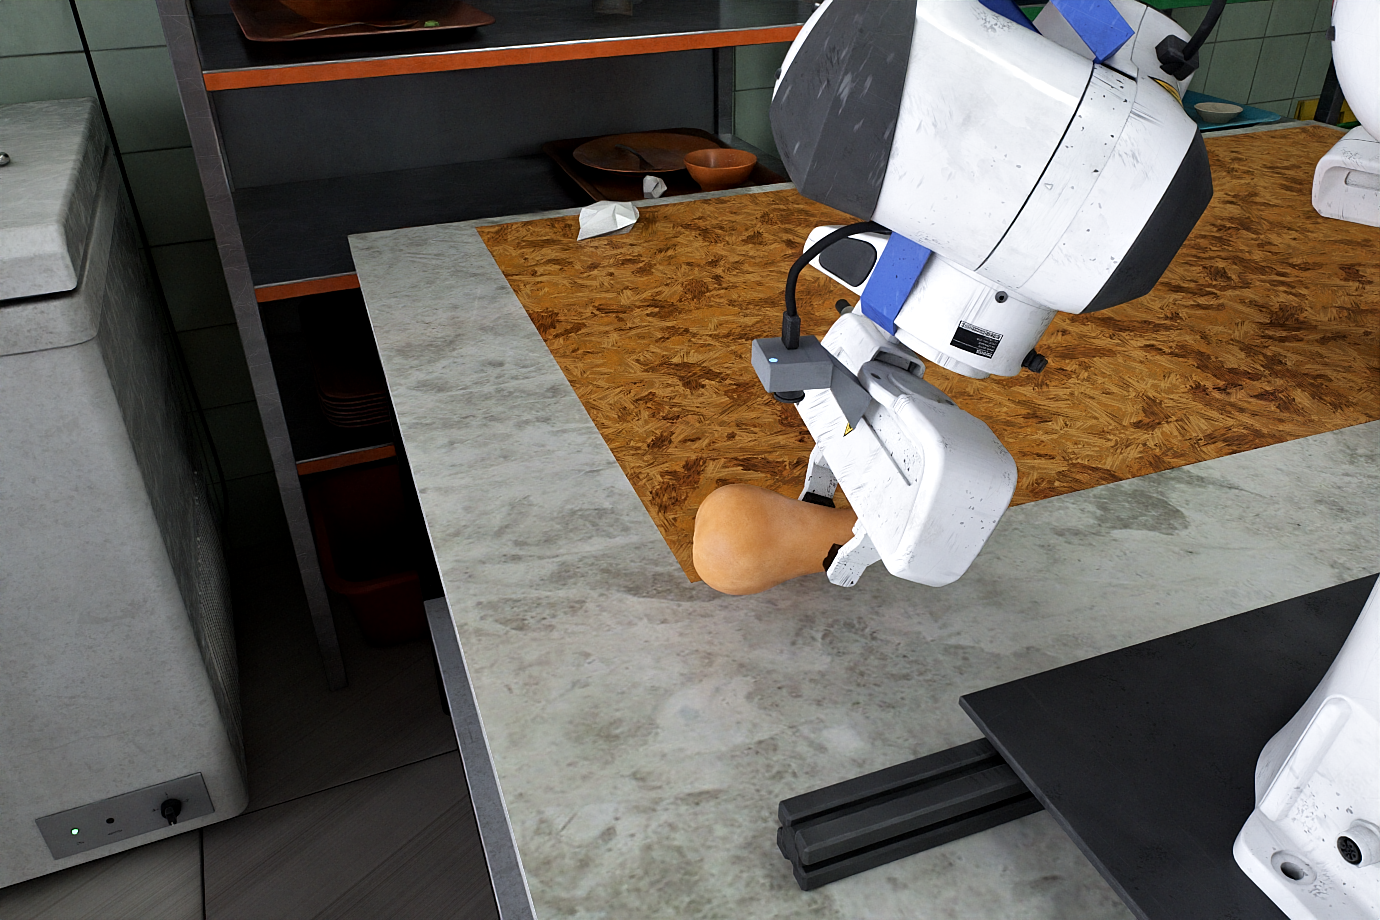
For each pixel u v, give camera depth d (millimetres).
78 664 1209
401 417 862
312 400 1613
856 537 573
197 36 1389
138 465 1148
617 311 1048
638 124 1905
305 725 1600
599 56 1355
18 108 1434
